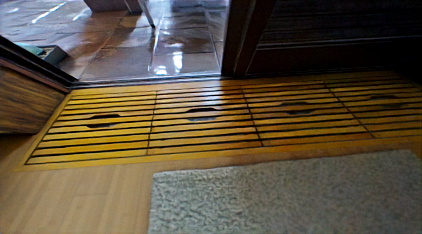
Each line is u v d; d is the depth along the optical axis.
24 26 0.784
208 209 0.235
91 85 0.450
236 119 0.357
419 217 0.222
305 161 0.274
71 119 0.371
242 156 0.297
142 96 0.417
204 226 0.221
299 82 0.439
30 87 0.340
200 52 0.567
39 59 0.363
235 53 0.369
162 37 0.657
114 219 0.236
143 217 0.237
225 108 0.381
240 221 0.223
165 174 0.264
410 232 0.211
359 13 0.258
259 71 0.420
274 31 0.284
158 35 0.671
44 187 0.269
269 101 0.400
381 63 0.427
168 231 0.216
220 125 0.347
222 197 0.245
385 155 0.279
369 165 0.268
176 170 0.283
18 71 0.316
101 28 0.740
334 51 0.356
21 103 0.320
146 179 0.274
